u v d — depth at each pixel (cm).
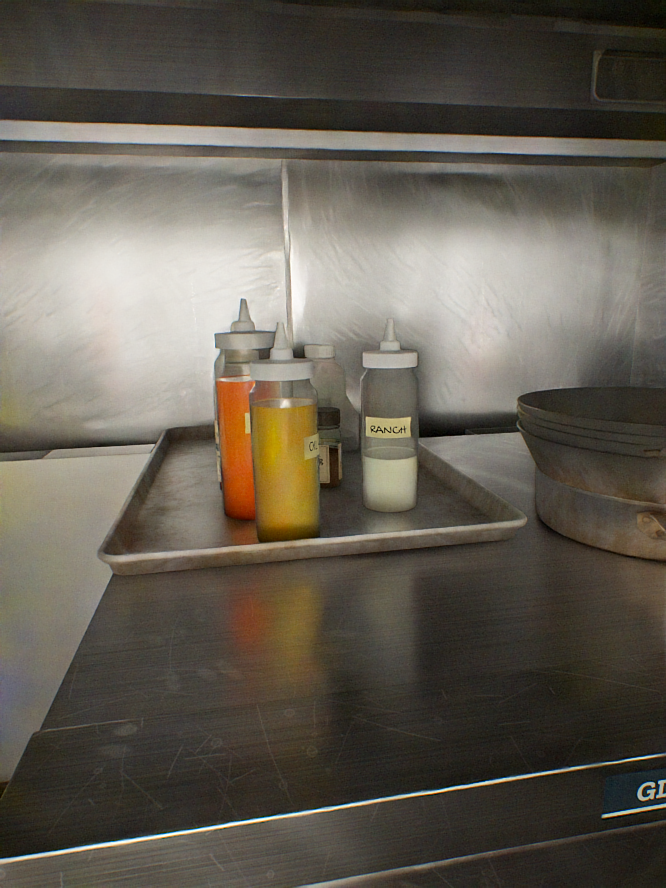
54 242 108.6
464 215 120.5
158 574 57.5
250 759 33.2
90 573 106.5
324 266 118.1
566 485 62.9
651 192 125.7
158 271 112.9
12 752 112.0
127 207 109.4
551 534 65.7
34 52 87.2
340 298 120.1
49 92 90.1
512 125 107.5
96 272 111.1
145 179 108.8
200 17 89.8
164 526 69.6
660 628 46.2
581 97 102.5
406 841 31.4
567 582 54.2
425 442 112.2
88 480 102.6
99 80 89.4
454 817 31.5
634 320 132.6
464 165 118.2
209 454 104.7
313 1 95.3
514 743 34.0
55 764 33.1
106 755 33.7
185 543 64.3
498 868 33.5
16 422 114.8
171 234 111.8
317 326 120.6
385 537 59.8
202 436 118.3
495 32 97.6
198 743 34.5
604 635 45.4
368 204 116.8
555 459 62.1
